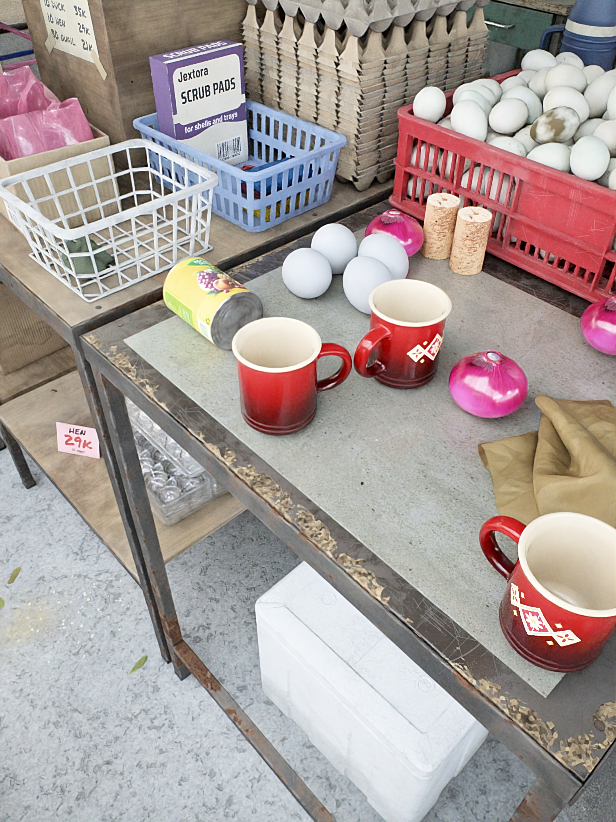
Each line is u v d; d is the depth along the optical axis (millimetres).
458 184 964
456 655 531
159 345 814
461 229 897
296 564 1652
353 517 626
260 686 1428
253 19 1120
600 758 477
